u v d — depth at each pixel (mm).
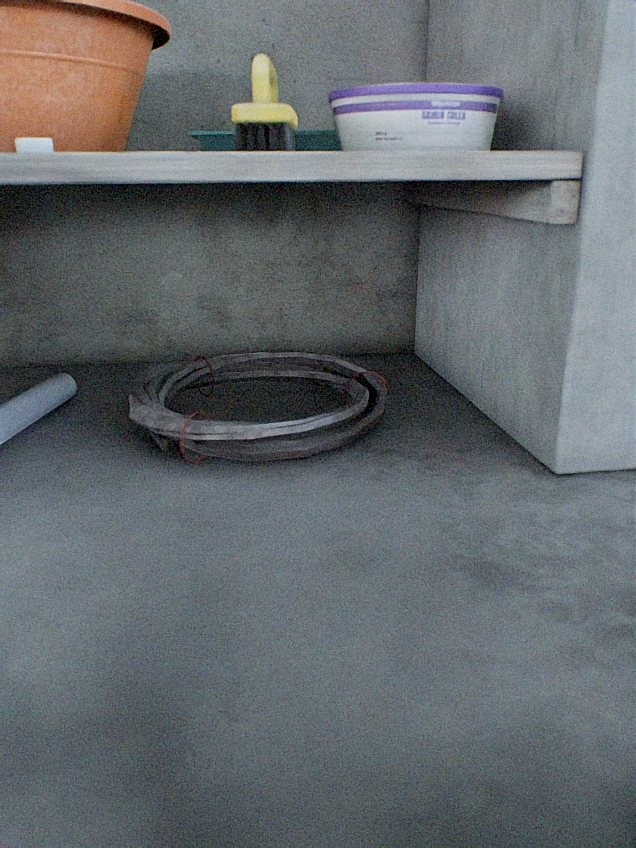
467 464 784
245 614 521
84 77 694
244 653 479
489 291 899
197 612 524
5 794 371
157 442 832
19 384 1092
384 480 745
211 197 1137
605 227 669
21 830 351
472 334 966
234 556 600
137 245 1145
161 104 1082
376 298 1234
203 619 515
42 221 1112
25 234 1115
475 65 903
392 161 631
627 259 684
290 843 343
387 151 687
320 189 1158
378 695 440
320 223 1177
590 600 535
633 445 755
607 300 695
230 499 704
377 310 1241
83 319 1171
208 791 372
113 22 690
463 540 623
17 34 634
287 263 1191
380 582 560
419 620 513
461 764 388
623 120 638
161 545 618
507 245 837
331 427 814
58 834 348
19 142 631
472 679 453
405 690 444
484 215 901
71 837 347
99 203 1116
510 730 411
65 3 643
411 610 524
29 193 1096
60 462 796
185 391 1052
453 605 530
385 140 683
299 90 1104
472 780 378
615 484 732
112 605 533
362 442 850
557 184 659
